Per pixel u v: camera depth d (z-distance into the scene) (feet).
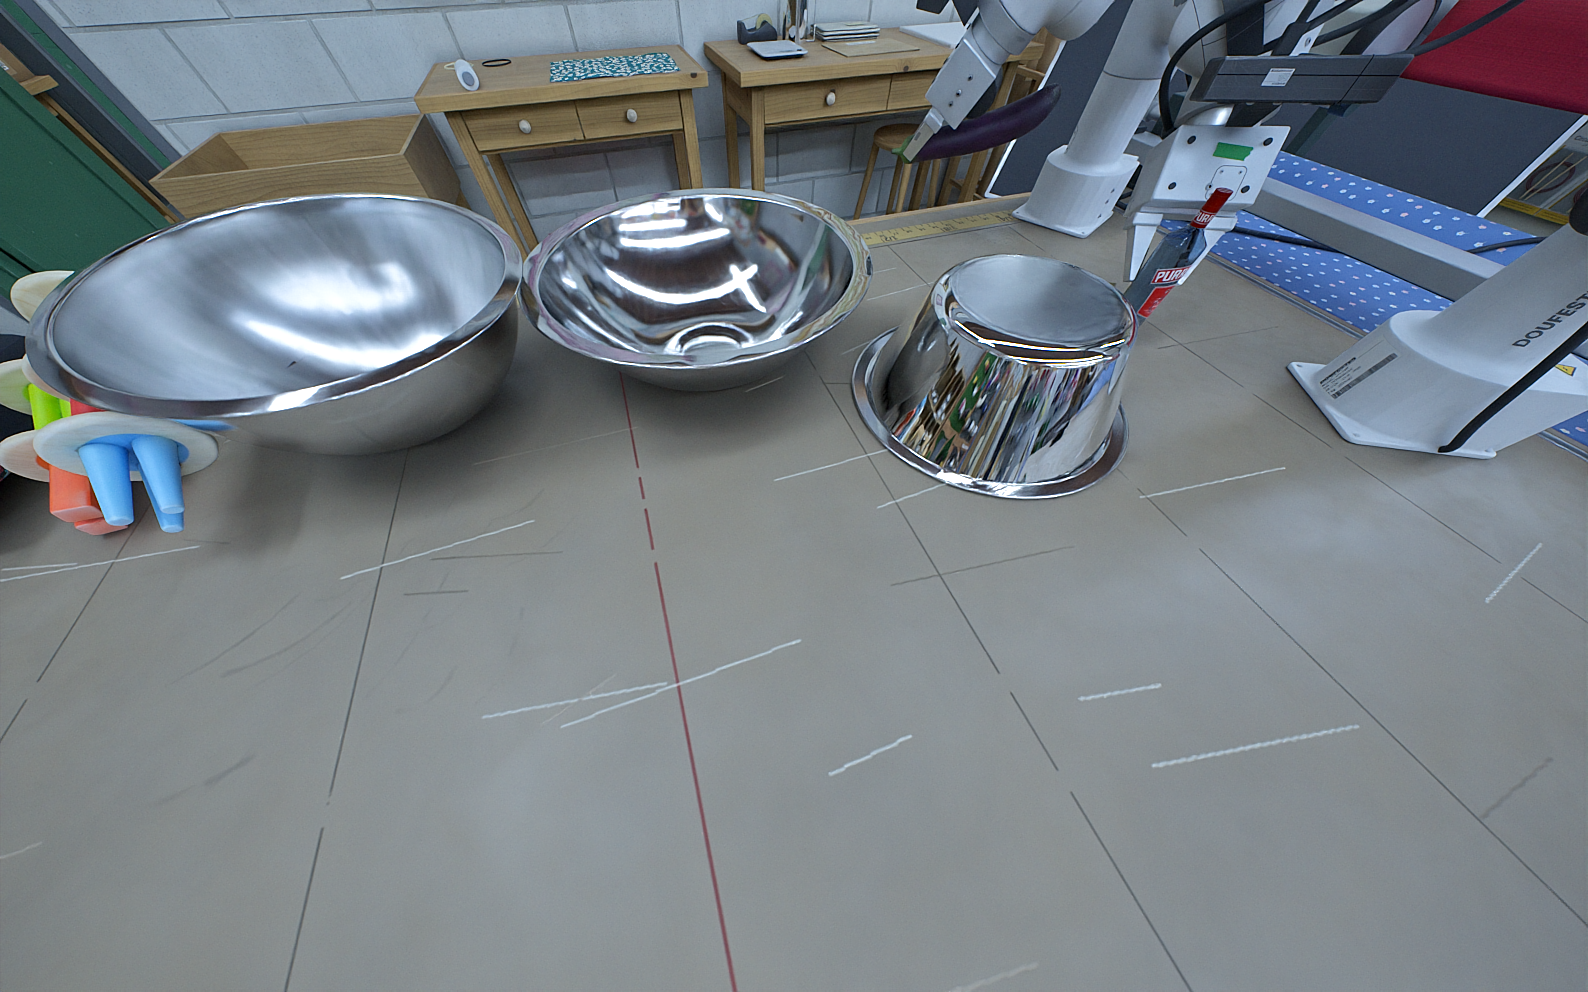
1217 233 1.420
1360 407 1.368
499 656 1.010
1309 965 0.707
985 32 1.562
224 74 4.416
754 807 0.838
